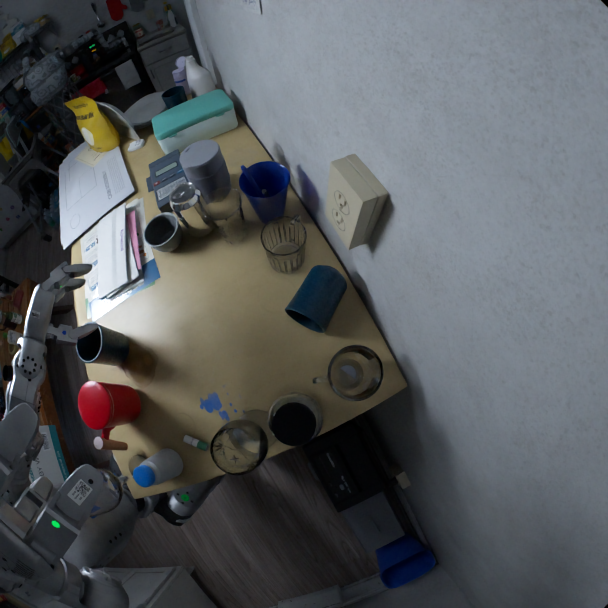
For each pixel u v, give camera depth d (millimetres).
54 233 1755
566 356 120
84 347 418
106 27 1016
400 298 365
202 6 384
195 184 506
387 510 913
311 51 222
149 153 666
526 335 160
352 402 456
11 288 1640
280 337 495
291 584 986
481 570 328
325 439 892
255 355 487
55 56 615
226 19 337
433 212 217
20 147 967
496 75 82
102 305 530
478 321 218
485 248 174
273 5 200
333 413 452
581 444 105
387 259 350
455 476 387
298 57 252
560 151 75
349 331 492
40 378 249
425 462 542
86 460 1226
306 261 534
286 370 478
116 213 575
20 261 1718
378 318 484
